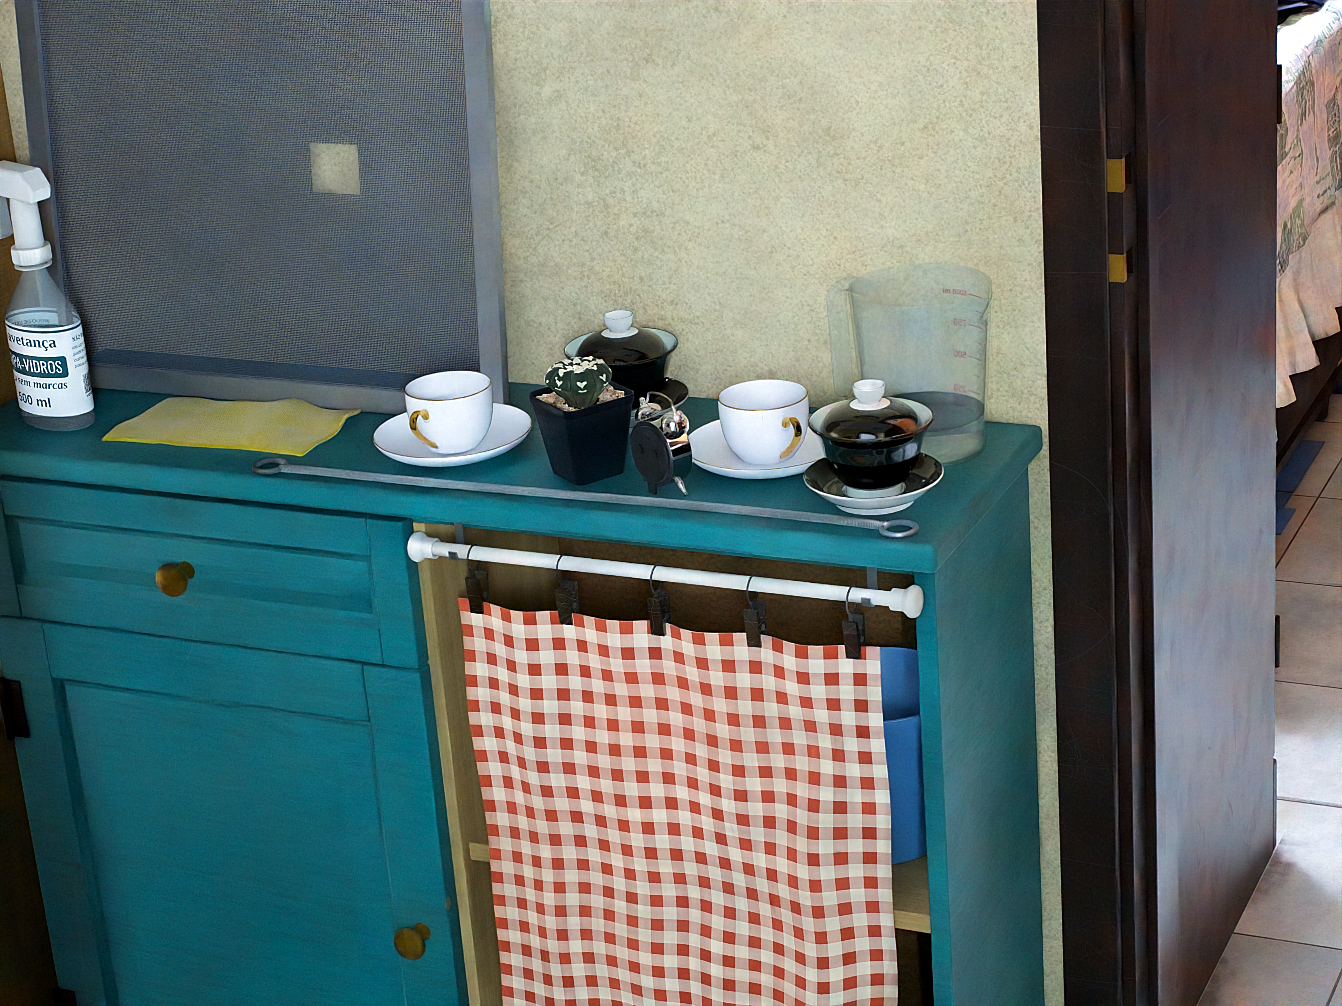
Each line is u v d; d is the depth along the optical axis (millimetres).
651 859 2446
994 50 2344
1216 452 2890
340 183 2663
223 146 2590
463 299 2527
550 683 2421
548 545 2670
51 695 2681
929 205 2420
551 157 2557
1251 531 3068
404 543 2441
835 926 2383
